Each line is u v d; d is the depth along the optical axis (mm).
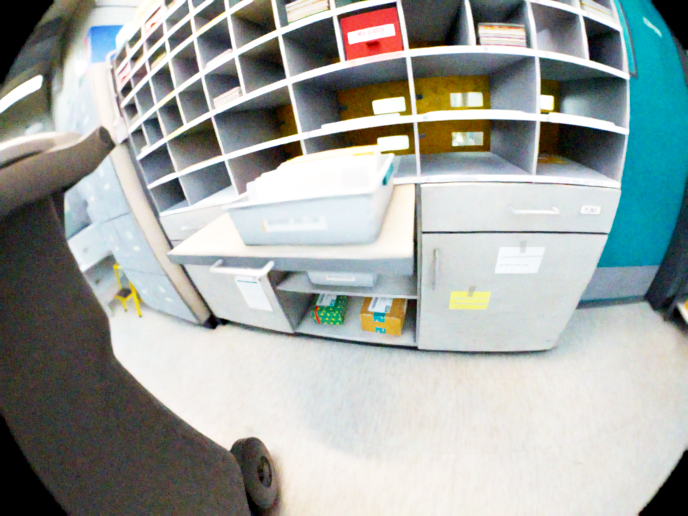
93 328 183
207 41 469
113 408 166
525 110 414
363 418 748
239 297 1015
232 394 884
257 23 487
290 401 844
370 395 828
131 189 773
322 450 656
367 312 924
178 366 1032
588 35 260
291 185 352
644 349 516
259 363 1032
